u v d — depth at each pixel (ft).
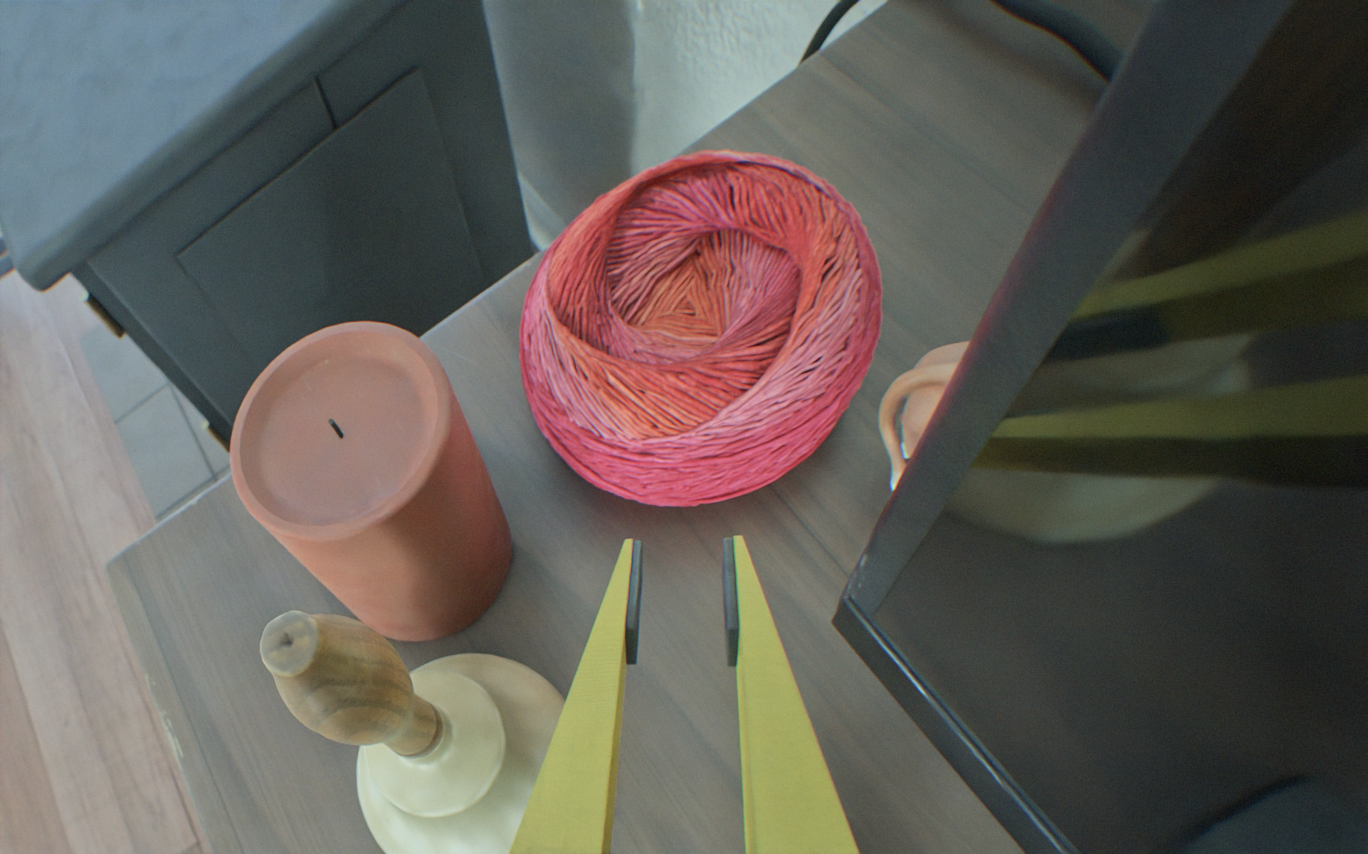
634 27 1.997
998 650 0.495
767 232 0.841
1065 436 0.355
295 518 0.805
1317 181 0.232
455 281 2.246
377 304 2.193
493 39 2.803
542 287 0.926
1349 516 0.273
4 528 4.186
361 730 0.597
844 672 0.875
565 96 2.544
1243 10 0.227
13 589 4.049
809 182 0.843
